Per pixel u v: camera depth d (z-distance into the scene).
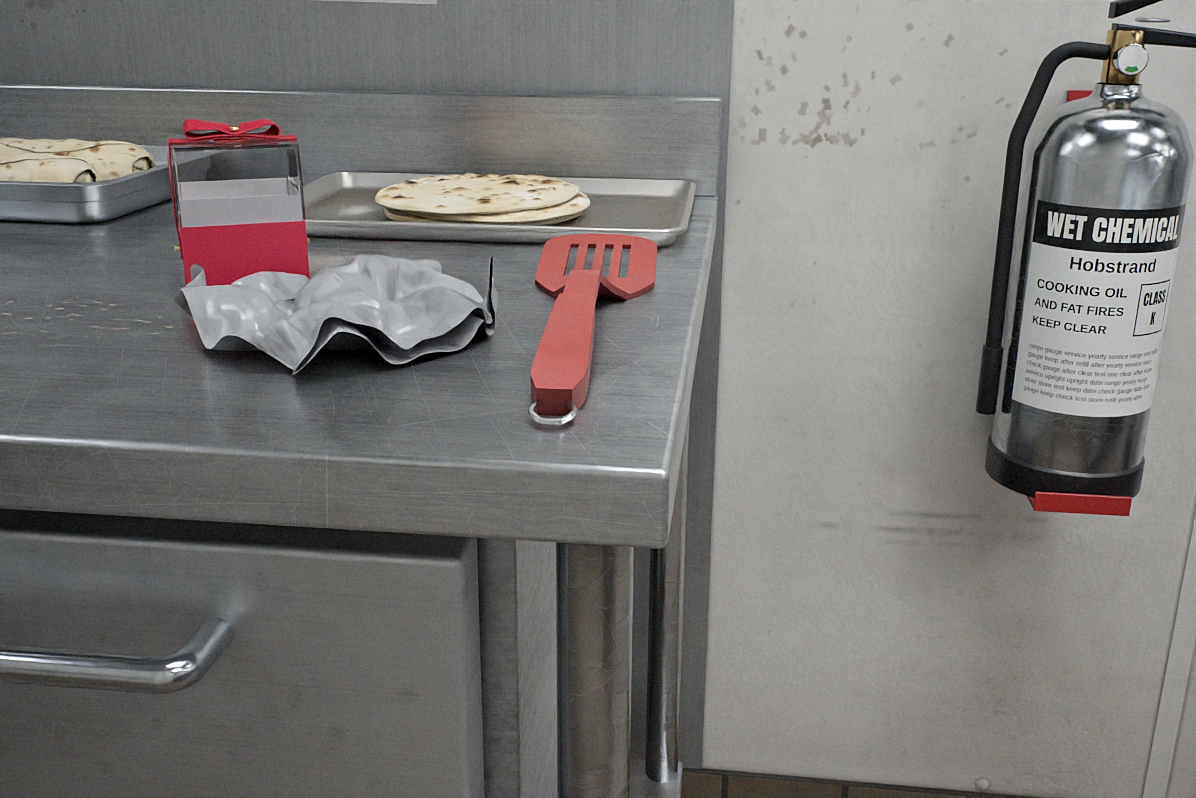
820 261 1.271
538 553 0.694
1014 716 1.420
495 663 0.643
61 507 0.563
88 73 1.302
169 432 0.560
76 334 0.716
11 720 0.641
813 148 1.233
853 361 1.302
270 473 0.543
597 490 0.525
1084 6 1.157
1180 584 1.339
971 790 1.461
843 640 1.416
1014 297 1.148
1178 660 1.370
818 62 1.205
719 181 1.253
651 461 0.529
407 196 1.045
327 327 0.635
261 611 0.598
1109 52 1.070
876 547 1.371
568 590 0.581
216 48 1.275
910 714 1.438
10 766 0.651
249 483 0.546
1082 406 1.113
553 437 0.557
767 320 1.300
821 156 1.235
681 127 1.194
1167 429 1.283
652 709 1.369
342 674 0.604
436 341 0.700
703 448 1.354
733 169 1.251
